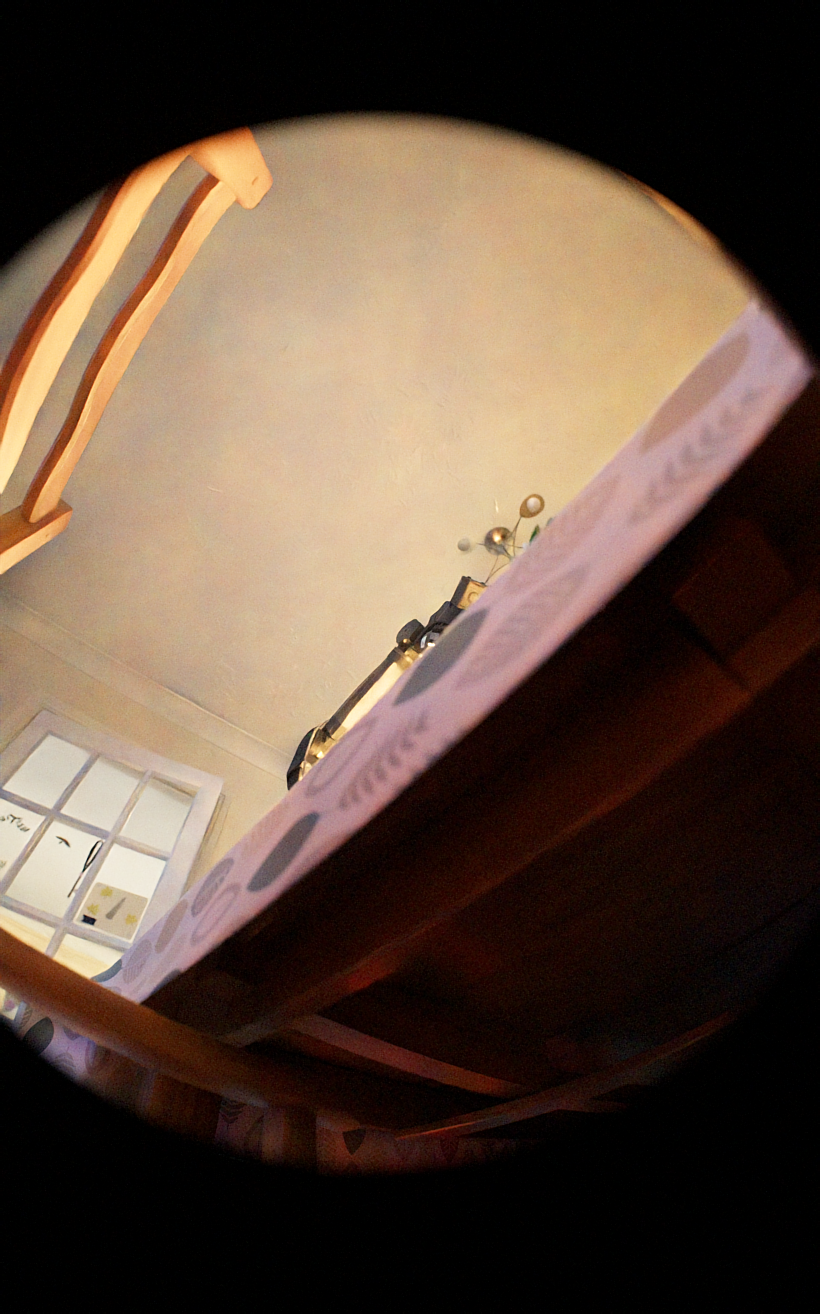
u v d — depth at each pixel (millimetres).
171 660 2181
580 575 167
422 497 1796
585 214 1310
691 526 176
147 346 1545
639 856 288
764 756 246
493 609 219
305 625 2076
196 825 1751
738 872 300
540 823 200
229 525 1864
